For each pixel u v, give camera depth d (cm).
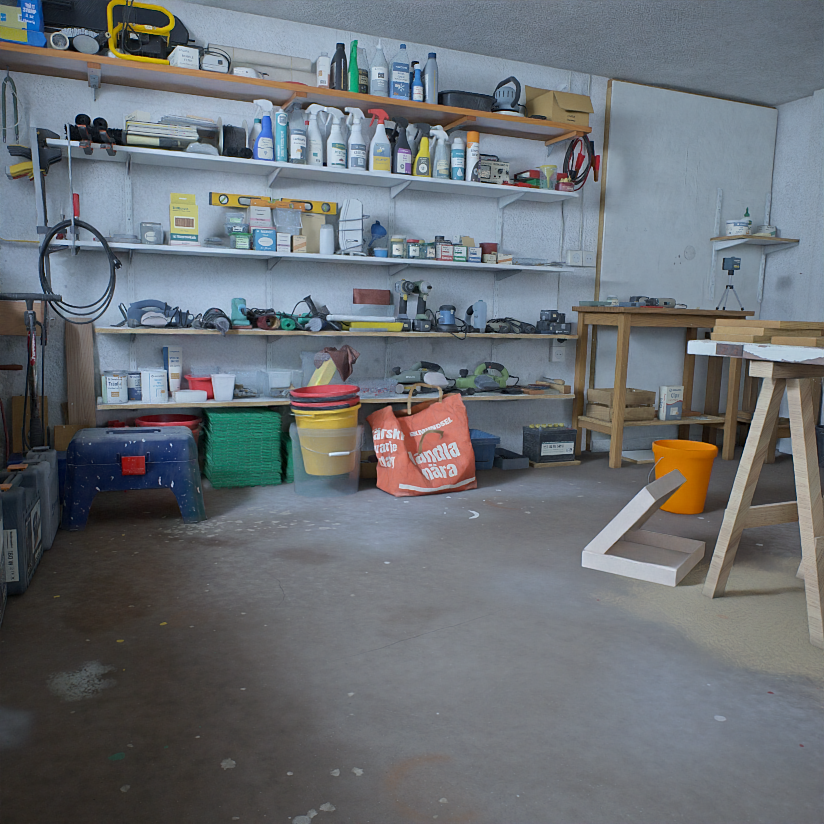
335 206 357.3
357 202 344.0
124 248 312.0
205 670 165.7
